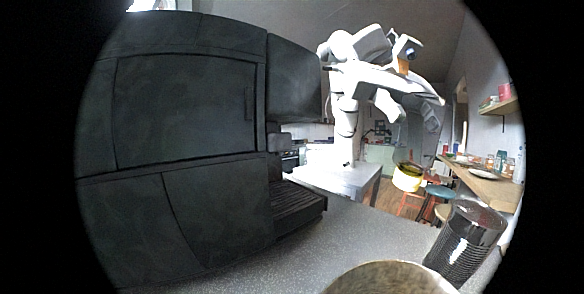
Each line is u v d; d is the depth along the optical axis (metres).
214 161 0.110
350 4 0.676
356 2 0.634
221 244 0.119
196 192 0.100
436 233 0.139
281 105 0.151
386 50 0.144
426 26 0.579
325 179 0.523
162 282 0.060
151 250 0.061
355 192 0.427
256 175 0.143
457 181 1.376
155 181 0.072
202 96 0.092
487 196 0.144
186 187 0.093
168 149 0.079
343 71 0.157
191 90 0.084
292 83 0.156
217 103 0.103
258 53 0.118
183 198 0.091
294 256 0.161
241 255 0.137
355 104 0.506
